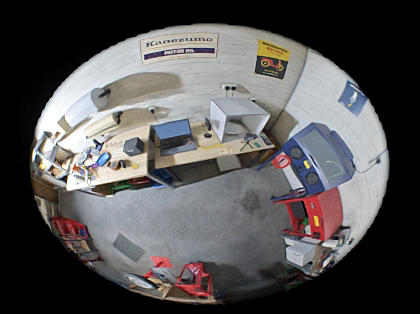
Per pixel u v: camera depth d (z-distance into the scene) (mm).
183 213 1369
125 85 464
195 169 1733
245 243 1102
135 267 610
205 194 1526
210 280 528
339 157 435
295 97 852
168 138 1024
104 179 696
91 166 759
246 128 1170
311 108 735
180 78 596
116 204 1345
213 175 1683
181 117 1091
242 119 1194
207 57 396
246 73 606
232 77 660
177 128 950
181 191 1542
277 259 810
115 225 1123
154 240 1091
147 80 512
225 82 720
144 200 1437
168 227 1239
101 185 1222
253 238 1141
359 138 269
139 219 1261
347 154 433
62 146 537
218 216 1355
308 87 549
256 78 667
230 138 1076
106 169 749
